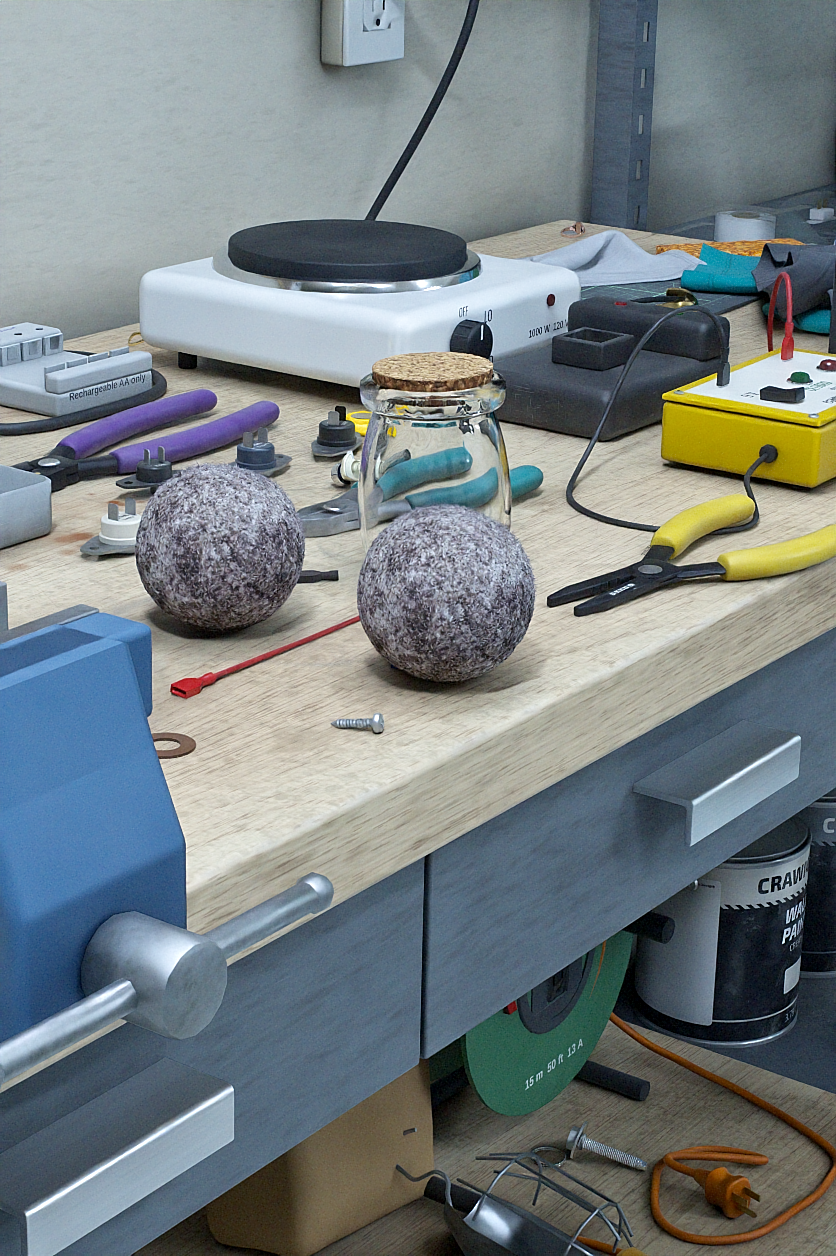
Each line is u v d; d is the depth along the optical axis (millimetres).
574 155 2141
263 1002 1007
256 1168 1029
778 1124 2098
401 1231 1935
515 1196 1985
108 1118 918
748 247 1934
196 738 1002
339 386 1552
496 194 2058
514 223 2088
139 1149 904
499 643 1040
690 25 2252
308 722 1021
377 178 1921
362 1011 1069
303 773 971
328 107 1854
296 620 1139
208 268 1575
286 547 1097
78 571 1199
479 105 2011
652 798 1245
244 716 1026
